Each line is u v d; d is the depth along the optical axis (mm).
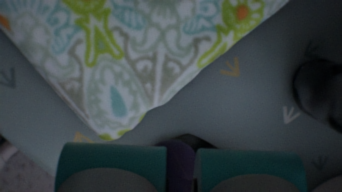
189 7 212
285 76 278
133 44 210
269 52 271
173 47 214
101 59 209
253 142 284
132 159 58
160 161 58
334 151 300
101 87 214
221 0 214
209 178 57
